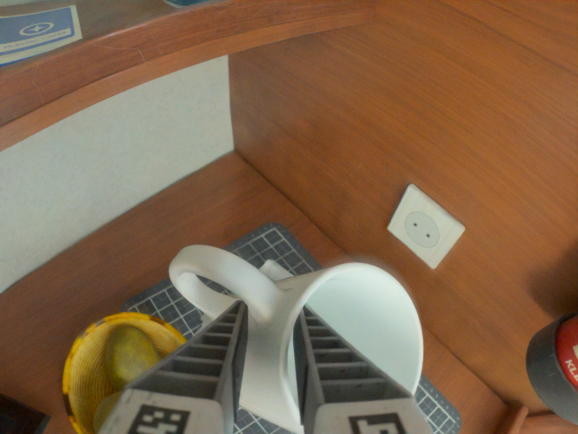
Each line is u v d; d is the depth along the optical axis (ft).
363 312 0.603
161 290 1.623
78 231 1.742
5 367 1.244
